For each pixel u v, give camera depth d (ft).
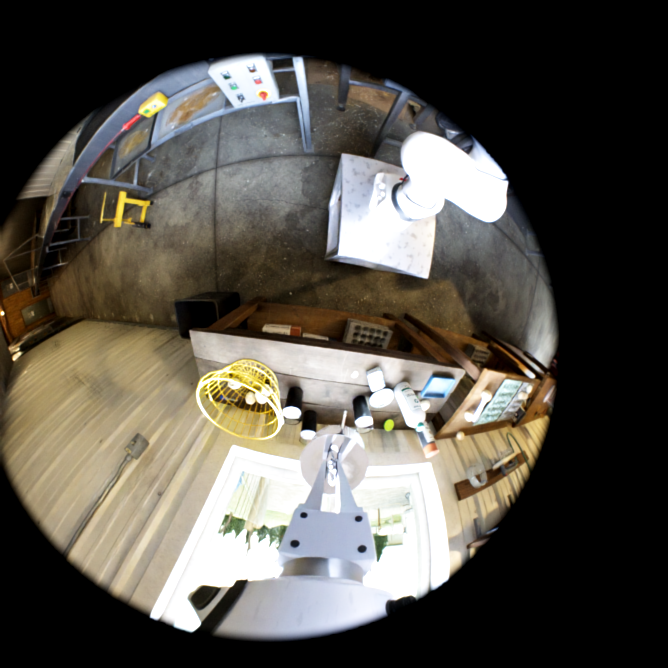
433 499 0.843
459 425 1.289
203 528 1.066
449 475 0.981
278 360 1.841
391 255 1.375
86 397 2.165
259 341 1.787
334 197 2.008
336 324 3.317
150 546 0.597
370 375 1.532
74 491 0.645
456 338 2.384
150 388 2.789
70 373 2.622
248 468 1.873
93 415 1.871
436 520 0.578
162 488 1.264
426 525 0.653
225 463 1.670
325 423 2.163
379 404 1.710
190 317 4.102
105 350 3.924
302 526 0.231
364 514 0.228
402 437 1.840
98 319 7.327
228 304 3.740
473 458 0.947
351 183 1.102
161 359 3.638
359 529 0.185
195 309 4.245
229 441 1.944
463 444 1.262
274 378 1.904
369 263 2.709
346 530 0.193
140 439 1.593
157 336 4.895
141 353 3.961
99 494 0.840
